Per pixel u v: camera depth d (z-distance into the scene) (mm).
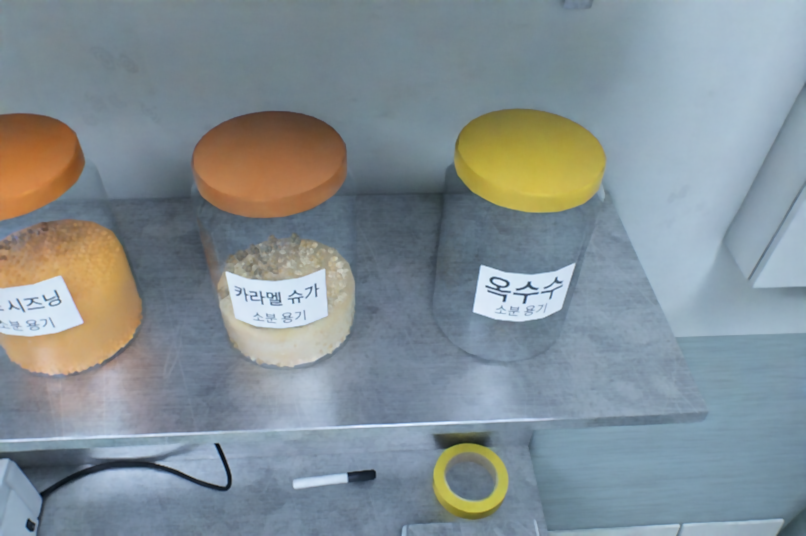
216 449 926
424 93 618
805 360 971
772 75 628
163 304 580
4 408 502
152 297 586
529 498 1004
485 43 587
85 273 506
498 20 572
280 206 418
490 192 437
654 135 669
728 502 1306
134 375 527
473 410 513
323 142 458
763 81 632
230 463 1030
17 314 463
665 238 774
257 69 590
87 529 952
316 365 539
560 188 430
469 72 606
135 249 628
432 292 600
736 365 969
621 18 578
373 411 510
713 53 608
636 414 515
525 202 430
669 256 796
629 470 1182
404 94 618
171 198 686
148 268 611
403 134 649
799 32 599
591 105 639
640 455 1145
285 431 498
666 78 623
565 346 560
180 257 622
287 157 444
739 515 1354
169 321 567
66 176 433
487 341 562
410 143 657
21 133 454
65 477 1006
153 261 617
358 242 643
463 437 1036
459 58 595
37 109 605
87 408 505
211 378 527
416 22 569
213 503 984
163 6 546
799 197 646
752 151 691
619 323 580
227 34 566
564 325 577
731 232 763
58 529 950
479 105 631
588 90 627
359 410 510
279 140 457
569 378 537
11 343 496
